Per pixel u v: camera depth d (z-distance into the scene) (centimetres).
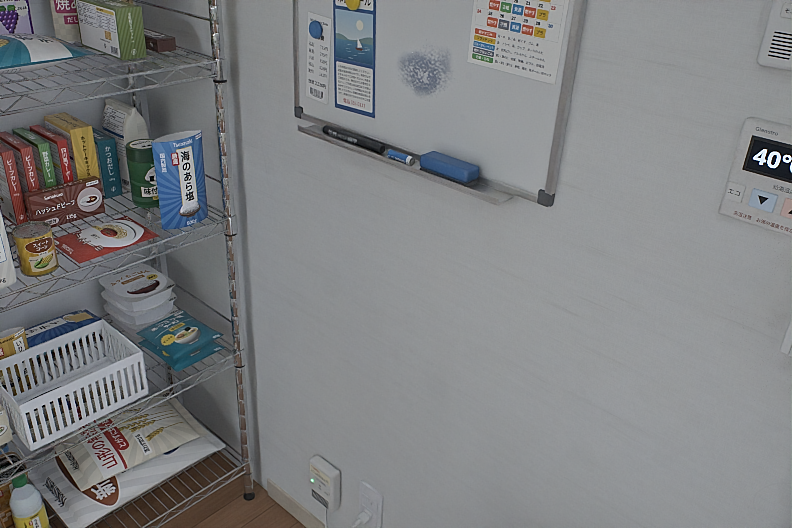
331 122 127.9
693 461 100.9
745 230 85.3
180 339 164.0
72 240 137.7
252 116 145.3
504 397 122.5
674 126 87.1
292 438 178.1
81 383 142.0
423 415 139.3
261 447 191.4
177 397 209.6
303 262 149.9
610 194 96.1
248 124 147.1
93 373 143.3
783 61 74.5
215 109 153.6
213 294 181.5
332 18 119.2
